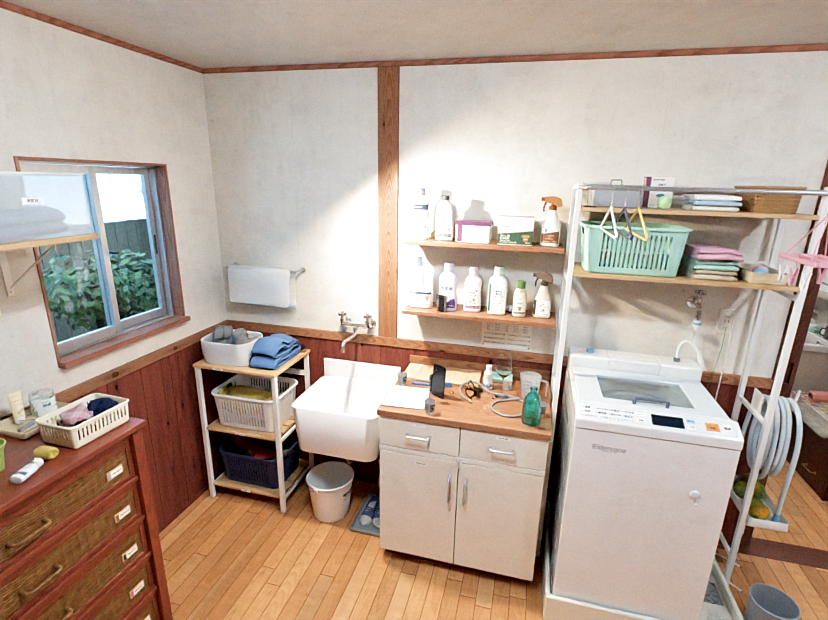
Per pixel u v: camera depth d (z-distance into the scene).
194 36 1.868
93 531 1.539
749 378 2.145
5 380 1.642
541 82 2.051
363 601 2.061
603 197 1.876
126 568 1.677
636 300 2.196
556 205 2.040
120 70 1.972
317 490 2.439
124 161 2.031
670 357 2.145
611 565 1.864
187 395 2.536
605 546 1.848
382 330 2.563
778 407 1.932
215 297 2.700
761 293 2.009
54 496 1.395
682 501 1.717
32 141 1.658
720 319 2.119
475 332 2.442
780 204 1.693
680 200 2.038
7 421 1.605
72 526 1.445
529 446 1.919
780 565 2.313
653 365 2.067
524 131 2.122
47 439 1.496
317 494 2.464
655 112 1.973
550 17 1.559
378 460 2.725
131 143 2.057
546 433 1.881
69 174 1.399
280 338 2.517
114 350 2.068
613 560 1.855
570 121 2.064
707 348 2.173
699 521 1.721
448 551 2.169
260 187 2.531
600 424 1.713
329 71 2.271
